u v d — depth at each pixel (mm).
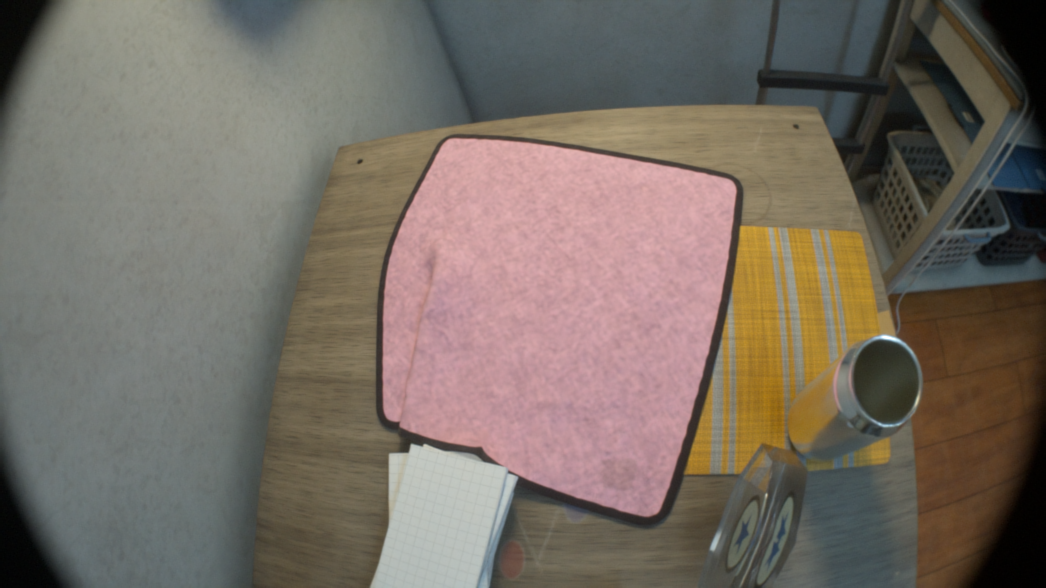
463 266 454
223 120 403
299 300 489
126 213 290
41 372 201
